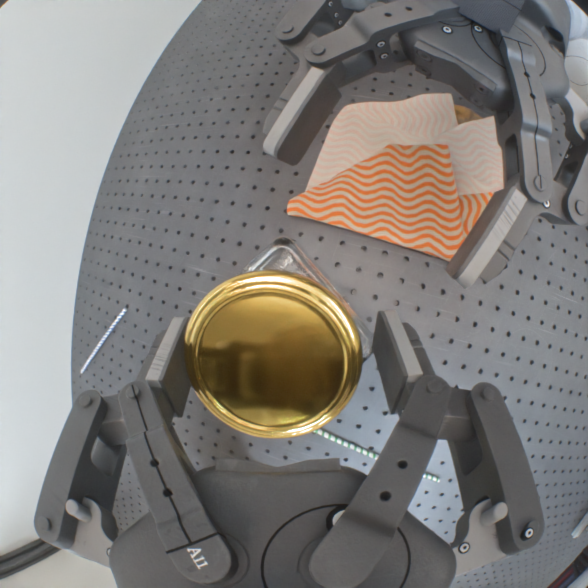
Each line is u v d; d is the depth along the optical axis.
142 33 0.344
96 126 0.381
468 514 0.051
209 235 0.378
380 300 0.321
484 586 0.242
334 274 0.335
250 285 0.097
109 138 0.423
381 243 0.321
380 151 0.298
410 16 0.055
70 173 0.372
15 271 0.315
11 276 0.309
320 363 0.101
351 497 0.056
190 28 0.409
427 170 0.274
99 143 0.406
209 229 0.378
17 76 0.164
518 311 0.274
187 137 0.392
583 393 0.234
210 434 0.381
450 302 0.299
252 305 0.099
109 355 0.435
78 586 0.243
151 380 0.088
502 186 0.257
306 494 0.057
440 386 0.077
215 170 0.377
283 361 0.101
